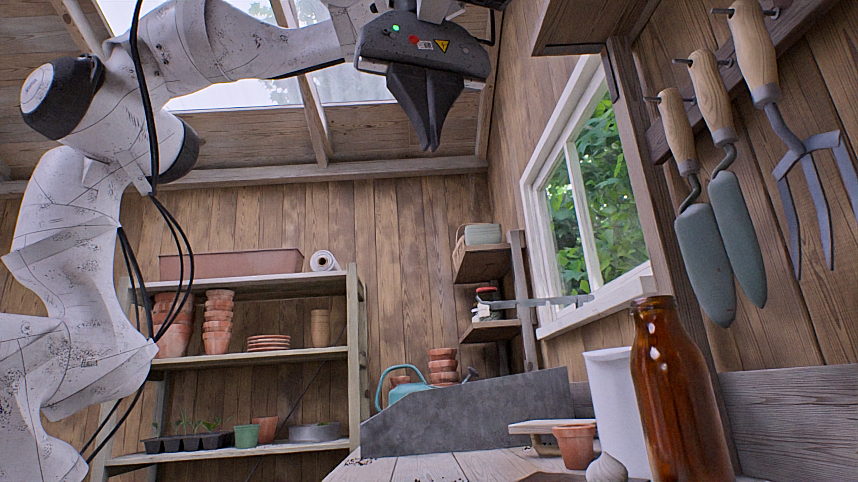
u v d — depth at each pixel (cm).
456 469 78.8
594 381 60.8
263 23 60.4
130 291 176.5
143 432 194.7
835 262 46.1
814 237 48.4
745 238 44.8
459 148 236.3
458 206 231.6
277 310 212.8
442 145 234.0
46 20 174.2
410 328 211.3
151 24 55.2
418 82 39.1
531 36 144.9
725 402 60.9
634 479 40.5
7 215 225.2
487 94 204.3
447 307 214.8
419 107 38.4
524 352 155.2
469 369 177.6
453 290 217.5
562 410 103.9
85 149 58.0
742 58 44.5
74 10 167.9
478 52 41.7
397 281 218.4
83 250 57.9
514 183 179.3
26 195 58.1
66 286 57.1
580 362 119.6
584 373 117.2
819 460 46.8
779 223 52.9
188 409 198.1
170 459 156.3
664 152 68.3
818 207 39.7
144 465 179.4
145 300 66.7
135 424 195.7
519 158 169.3
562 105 120.2
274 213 228.4
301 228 226.1
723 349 63.8
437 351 190.7
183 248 221.5
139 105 60.0
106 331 58.6
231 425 196.4
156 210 227.6
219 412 198.0
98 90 55.7
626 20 76.8
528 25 147.4
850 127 43.7
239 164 233.6
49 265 55.3
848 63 43.4
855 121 43.1
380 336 209.9
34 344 51.1
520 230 168.1
